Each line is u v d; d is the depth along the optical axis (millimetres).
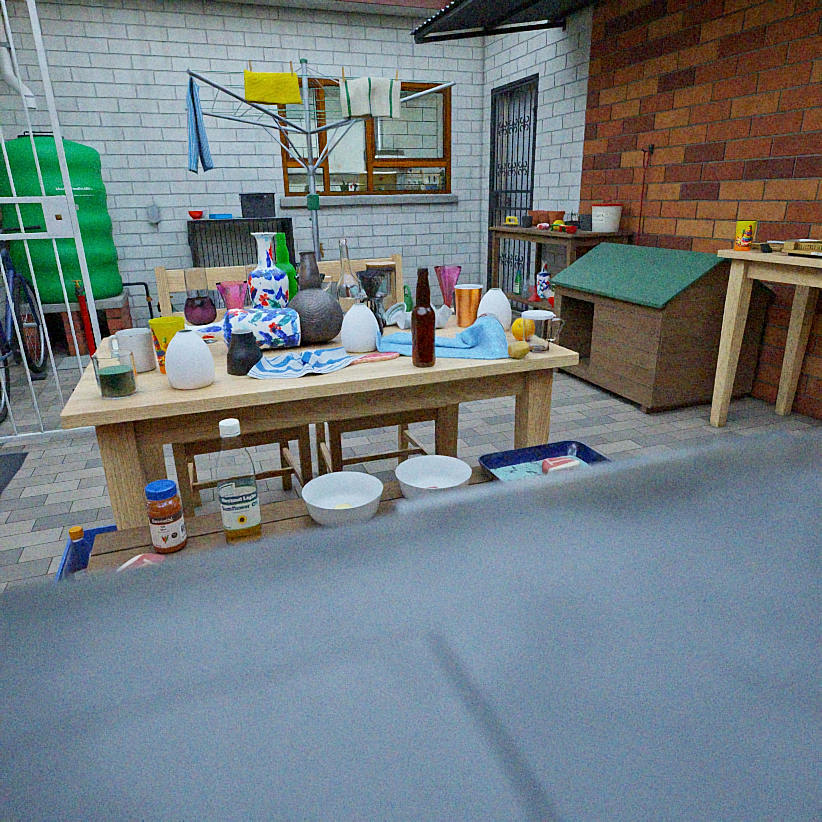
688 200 3647
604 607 100
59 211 2637
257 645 94
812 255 2471
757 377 3348
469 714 73
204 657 91
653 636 92
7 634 103
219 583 117
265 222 5522
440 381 1444
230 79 5078
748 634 92
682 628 94
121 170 5010
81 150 4312
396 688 78
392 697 76
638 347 3146
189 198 5253
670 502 138
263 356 1455
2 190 4218
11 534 2144
